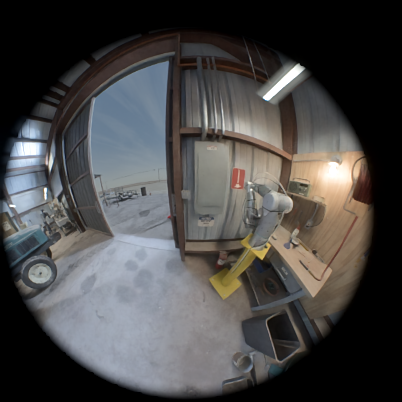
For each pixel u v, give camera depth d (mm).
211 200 898
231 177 883
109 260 1097
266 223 369
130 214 3261
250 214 602
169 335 282
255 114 394
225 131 485
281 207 284
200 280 986
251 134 575
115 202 5714
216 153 666
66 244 909
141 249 1538
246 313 405
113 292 595
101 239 1597
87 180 1077
